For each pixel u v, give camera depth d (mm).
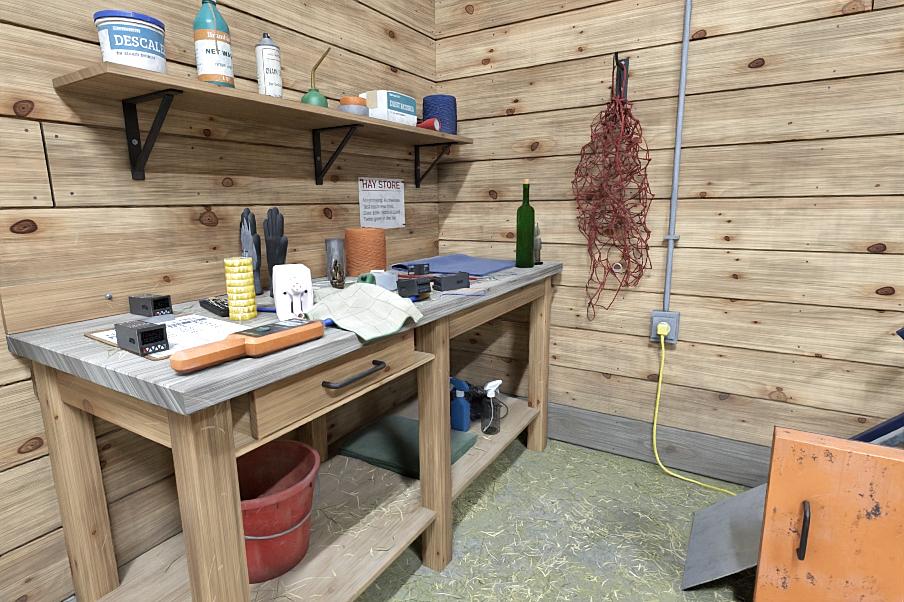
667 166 1889
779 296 1773
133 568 1266
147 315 1185
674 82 1829
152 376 771
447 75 2306
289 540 1220
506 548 1619
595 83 1973
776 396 1831
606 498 1879
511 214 2258
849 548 1057
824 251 1686
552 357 2274
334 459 1792
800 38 1620
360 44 1886
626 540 1649
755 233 1778
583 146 1944
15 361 1069
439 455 1440
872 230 1608
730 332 1874
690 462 2033
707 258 1872
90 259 1174
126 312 1232
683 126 1838
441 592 1441
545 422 2243
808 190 1677
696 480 1994
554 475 2046
